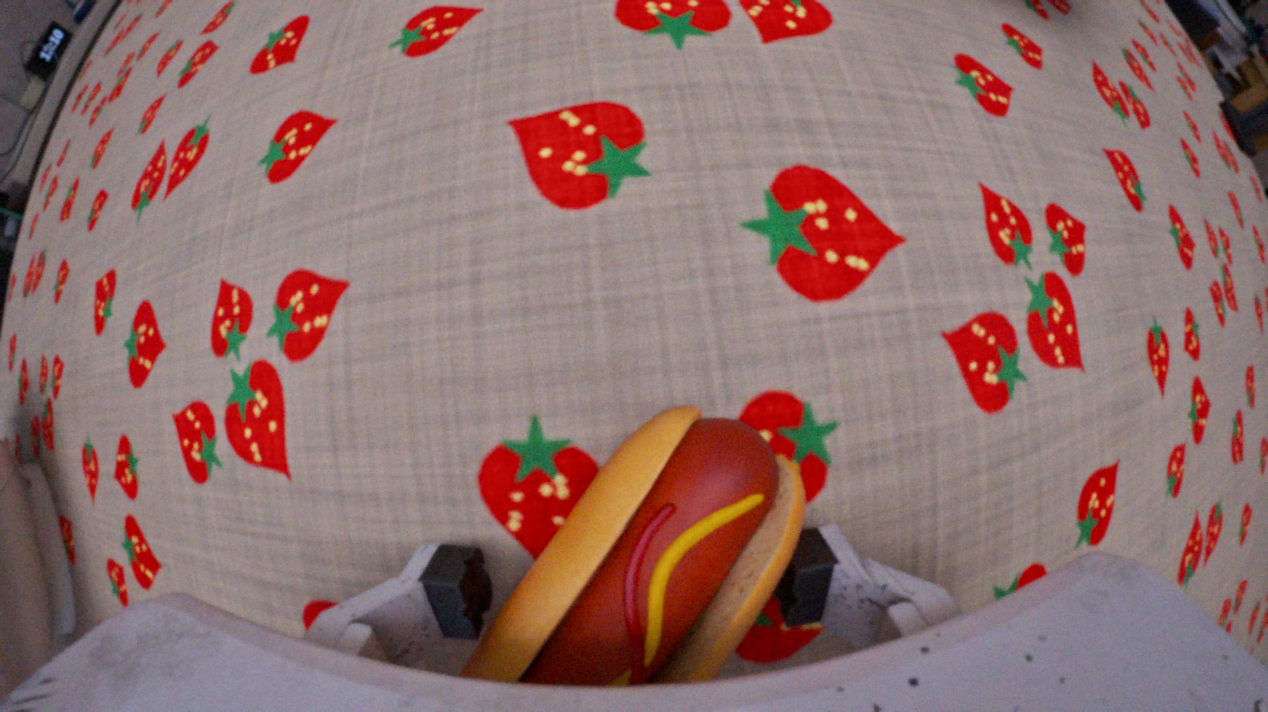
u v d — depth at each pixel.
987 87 0.124
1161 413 0.102
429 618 0.081
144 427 0.112
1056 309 0.111
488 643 0.079
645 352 0.112
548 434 0.110
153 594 0.100
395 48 0.130
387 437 0.110
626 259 0.115
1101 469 0.101
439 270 0.116
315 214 0.121
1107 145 0.122
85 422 0.112
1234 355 0.102
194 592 0.101
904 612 0.060
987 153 0.120
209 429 0.111
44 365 0.119
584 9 0.130
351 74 0.129
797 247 0.115
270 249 0.120
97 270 0.125
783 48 0.126
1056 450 0.104
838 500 0.105
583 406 0.110
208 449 0.110
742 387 0.110
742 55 0.125
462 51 0.128
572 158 0.120
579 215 0.117
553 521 0.106
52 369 0.118
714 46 0.126
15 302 0.130
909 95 0.123
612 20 0.128
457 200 0.119
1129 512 0.097
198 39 0.147
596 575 0.081
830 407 0.109
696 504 0.077
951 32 0.129
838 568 0.079
